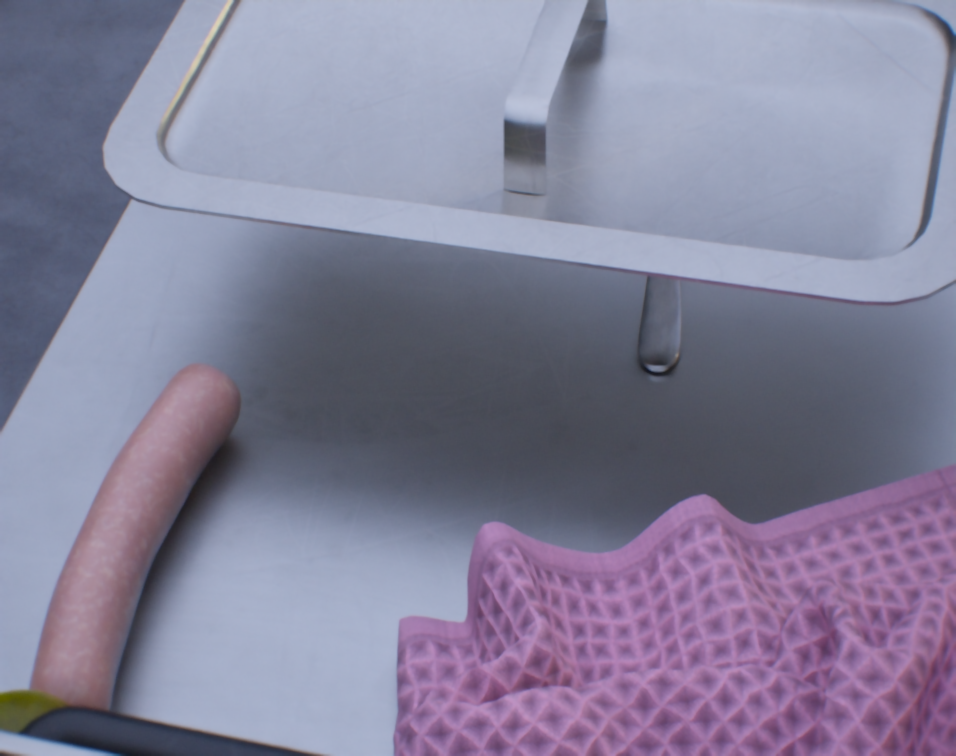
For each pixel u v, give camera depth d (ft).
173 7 7.737
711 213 2.431
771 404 2.508
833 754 2.021
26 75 7.507
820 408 2.497
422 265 2.732
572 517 2.406
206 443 2.452
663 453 2.465
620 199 2.461
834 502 2.377
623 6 2.733
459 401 2.551
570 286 2.682
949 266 2.307
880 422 2.474
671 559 2.287
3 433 2.573
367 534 2.412
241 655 2.302
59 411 2.592
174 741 1.332
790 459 2.443
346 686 2.261
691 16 2.706
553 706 2.062
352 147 2.569
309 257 2.760
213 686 2.275
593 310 2.647
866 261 2.323
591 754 2.050
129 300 2.727
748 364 2.558
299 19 2.768
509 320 2.646
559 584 2.280
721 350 2.579
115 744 1.338
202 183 2.509
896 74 2.588
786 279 2.313
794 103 2.563
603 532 2.387
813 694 2.130
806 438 2.465
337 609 2.337
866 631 2.181
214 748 1.326
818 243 2.381
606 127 2.558
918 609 2.149
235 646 2.311
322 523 2.429
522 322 2.641
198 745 1.328
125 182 2.522
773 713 2.102
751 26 2.681
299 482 2.477
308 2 2.794
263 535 2.423
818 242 2.382
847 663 2.061
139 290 2.739
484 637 2.224
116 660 2.244
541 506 2.421
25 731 1.349
